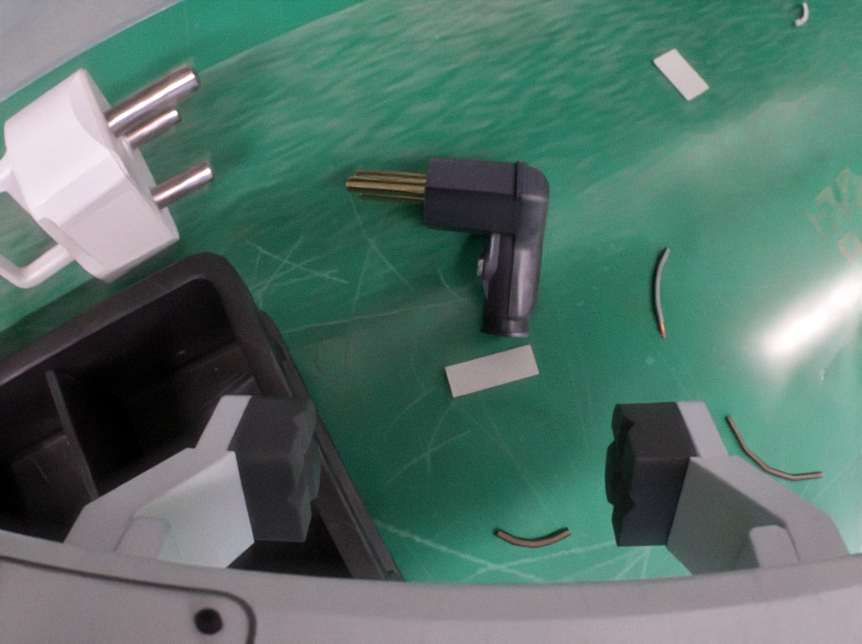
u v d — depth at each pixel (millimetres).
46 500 196
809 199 232
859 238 228
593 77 242
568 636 59
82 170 166
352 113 237
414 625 61
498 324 204
